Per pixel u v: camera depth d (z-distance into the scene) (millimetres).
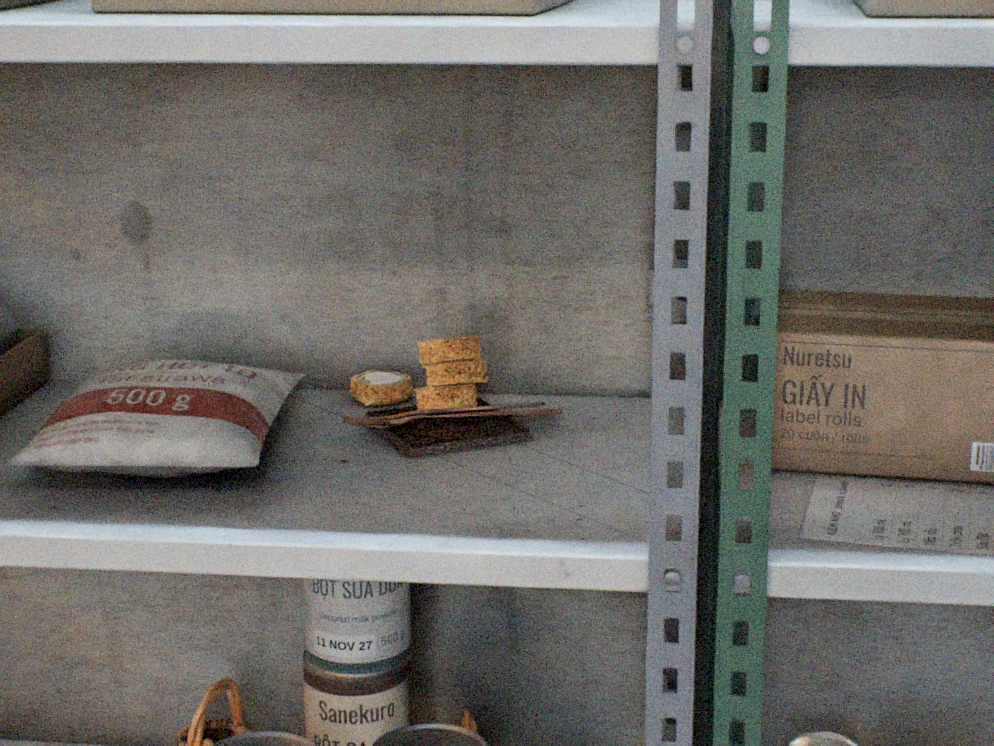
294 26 1144
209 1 1225
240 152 1624
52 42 1166
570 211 1602
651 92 1564
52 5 1359
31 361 1628
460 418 1512
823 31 1104
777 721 1718
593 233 1605
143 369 1447
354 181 1619
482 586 1716
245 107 1612
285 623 1753
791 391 1376
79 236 1666
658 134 1131
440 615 1730
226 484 1376
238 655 1769
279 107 1608
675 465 1416
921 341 1343
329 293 1652
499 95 1581
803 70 1542
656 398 1180
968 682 1682
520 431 1479
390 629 1558
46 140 1644
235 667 1774
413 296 1643
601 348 1635
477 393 1662
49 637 1790
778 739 1723
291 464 1424
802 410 1377
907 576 1197
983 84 1527
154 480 1386
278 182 1628
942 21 1113
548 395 1654
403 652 1579
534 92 1576
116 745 1816
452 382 1484
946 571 1193
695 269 1153
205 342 1681
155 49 1159
